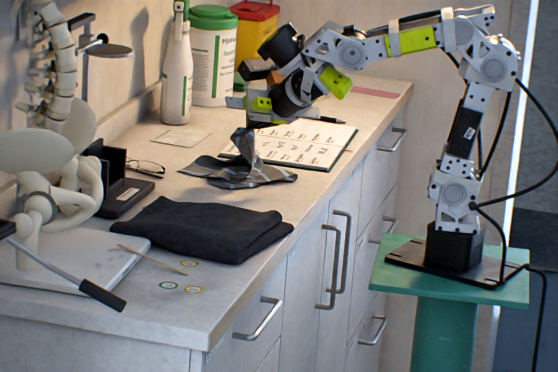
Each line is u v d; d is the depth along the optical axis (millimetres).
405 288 2775
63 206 2554
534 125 5110
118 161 2840
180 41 3258
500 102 3768
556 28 5006
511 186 3881
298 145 3198
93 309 2372
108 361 2389
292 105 2828
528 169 5155
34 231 2371
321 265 3106
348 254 3158
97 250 2554
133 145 3148
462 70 2763
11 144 2391
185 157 3100
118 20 3146
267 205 2870
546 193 5162
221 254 2571
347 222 3135
